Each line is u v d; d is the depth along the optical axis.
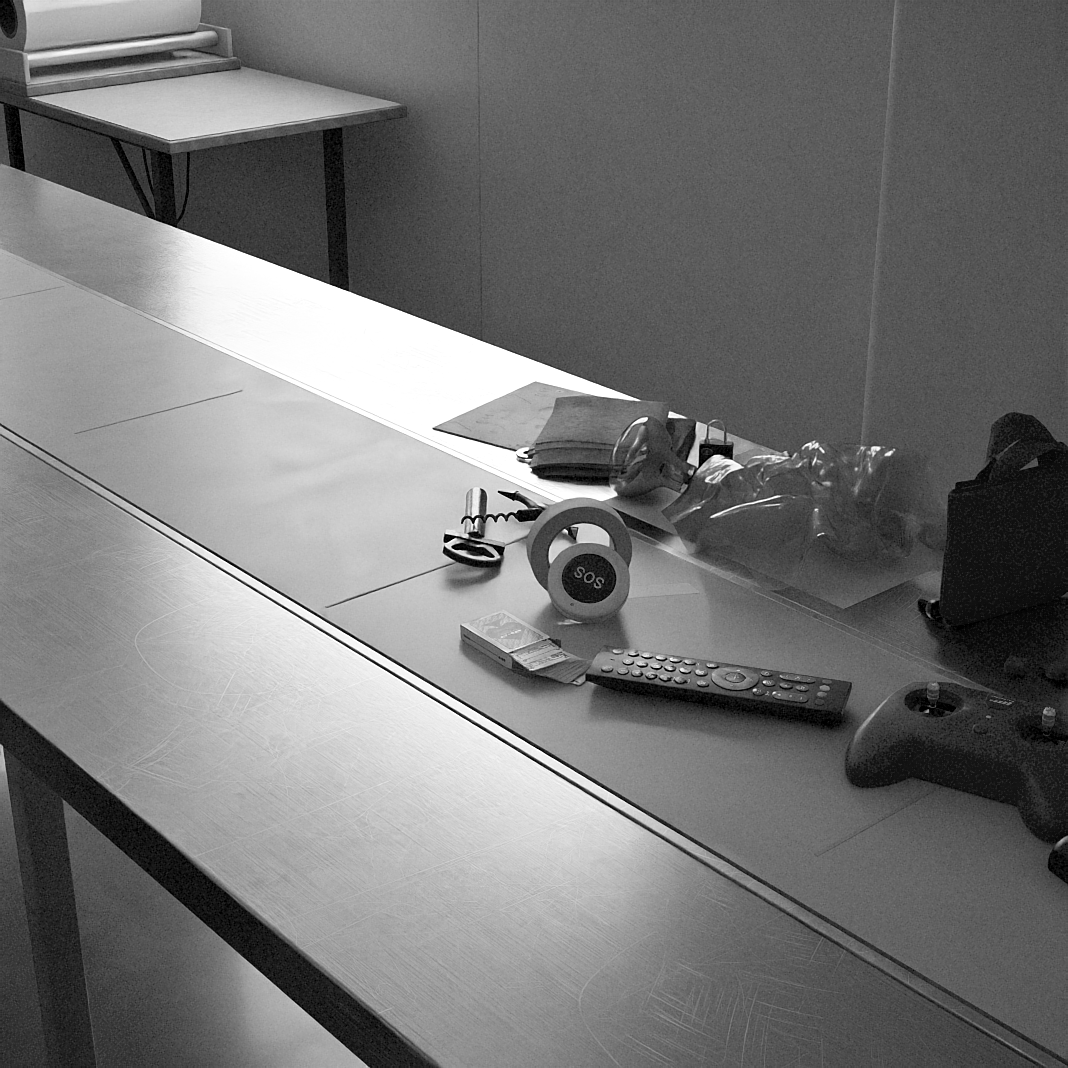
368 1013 1.014
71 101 3.521
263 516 1.645
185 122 3.327
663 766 1.248
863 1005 1.016
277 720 1.309
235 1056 2.120
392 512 1.654
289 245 4.025
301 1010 2.197
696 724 1.301
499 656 1.383
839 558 1.567
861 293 2.798
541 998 1.022
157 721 1.308
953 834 1.171
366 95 3.651
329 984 1.042
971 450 2.476
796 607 1.477
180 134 3.226
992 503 1.403
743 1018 1.006
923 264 2.453
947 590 1.424
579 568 1.451
